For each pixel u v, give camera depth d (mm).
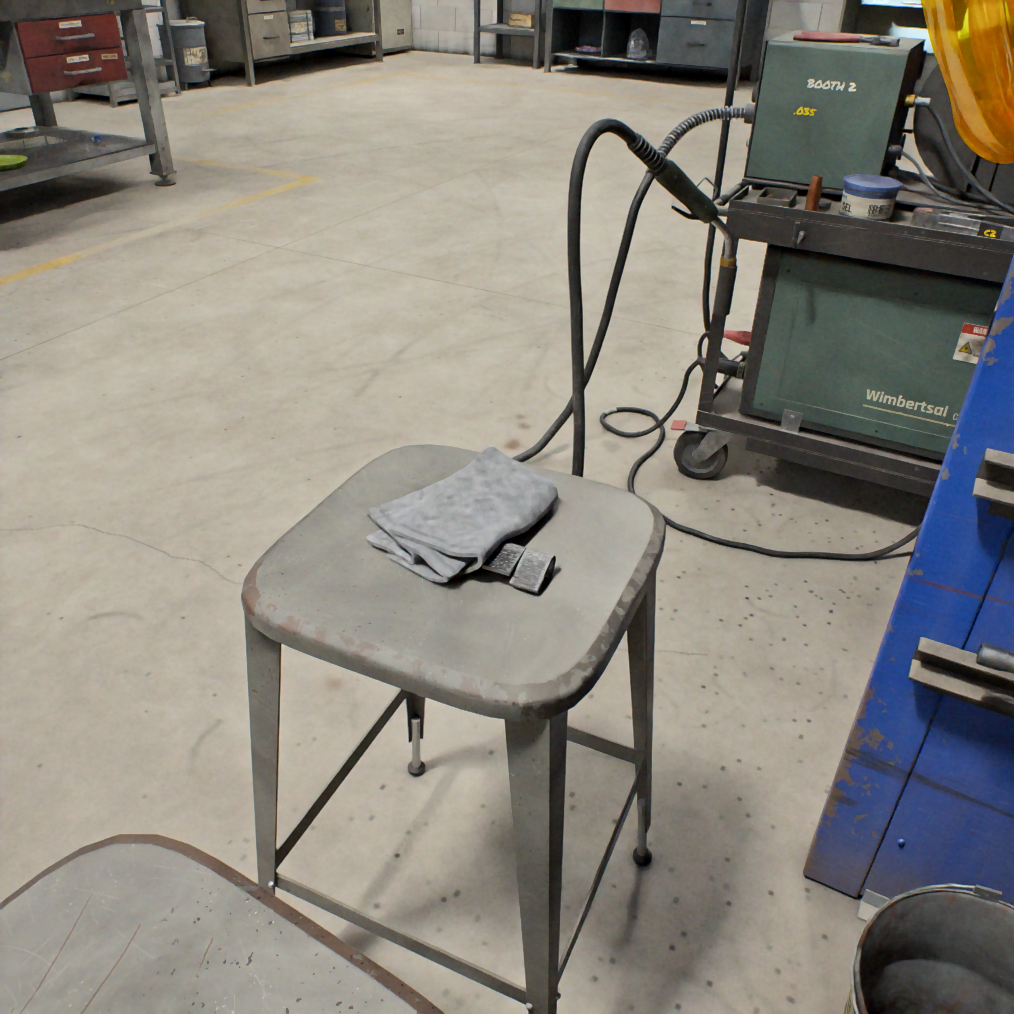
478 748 1379
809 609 1672
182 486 1998
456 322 2836
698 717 1440
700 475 2047
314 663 1531
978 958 955
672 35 6992
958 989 983
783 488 2030
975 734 958
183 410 2305
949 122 1683
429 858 1215
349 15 8150
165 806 1279
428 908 1153
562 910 1154
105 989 466
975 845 1032
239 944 486
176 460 2093
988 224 1530
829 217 1616
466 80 7199
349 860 1210
